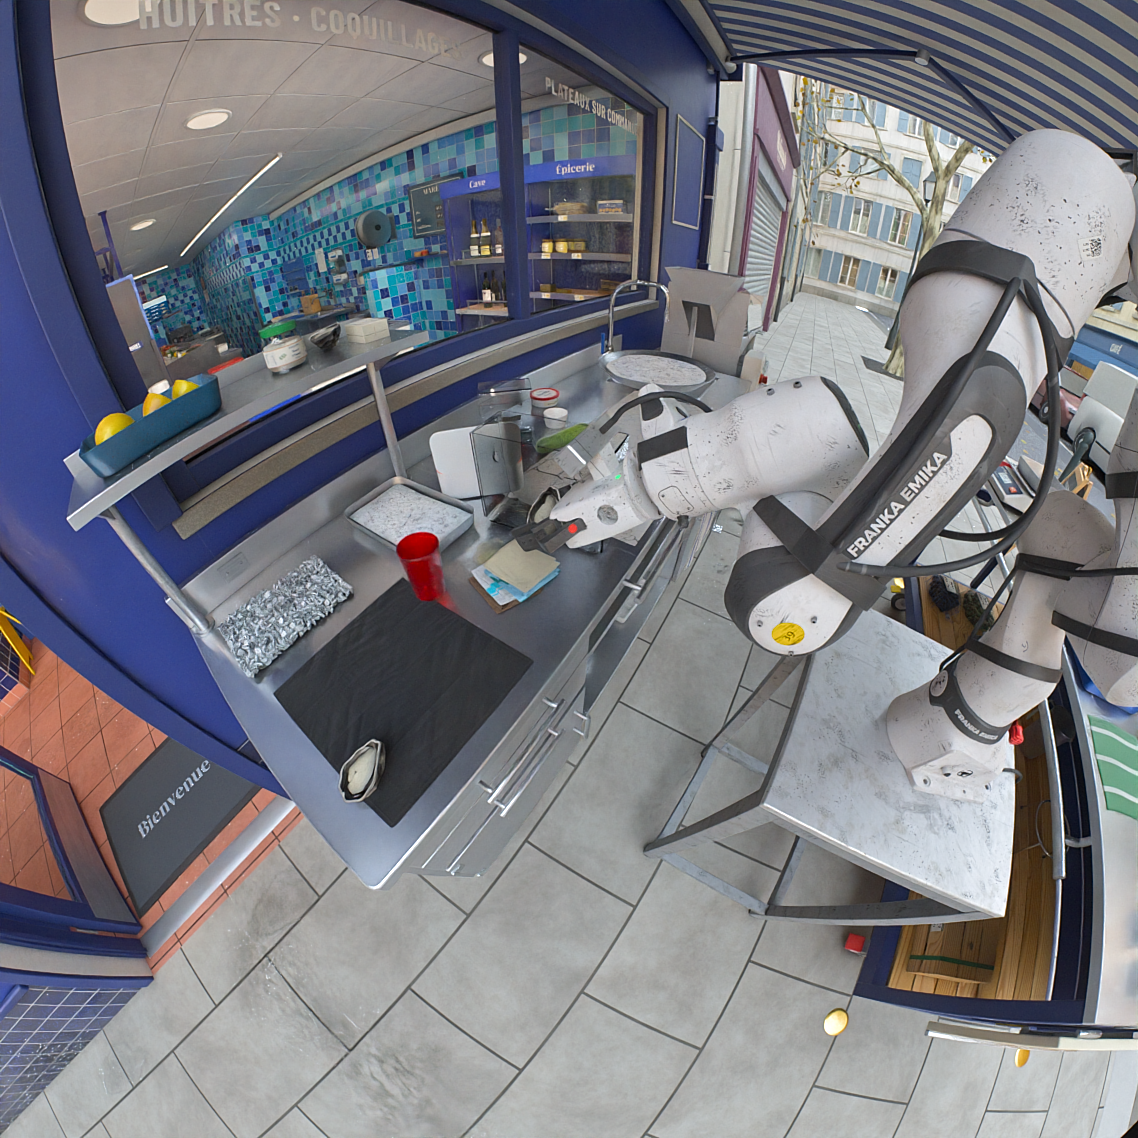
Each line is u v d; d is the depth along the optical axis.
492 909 0.875
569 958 0.767
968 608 1.232
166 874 0.759
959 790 0.322
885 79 0.750
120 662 0.472
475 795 0.541
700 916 0.828
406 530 0.739
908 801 0.340
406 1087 0.444
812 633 0.230
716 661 1.492
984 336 0.112
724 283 1.294
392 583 0.671
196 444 0.364
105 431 0.292
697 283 1.354
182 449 0.350
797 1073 0.405
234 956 0.633
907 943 0.493
